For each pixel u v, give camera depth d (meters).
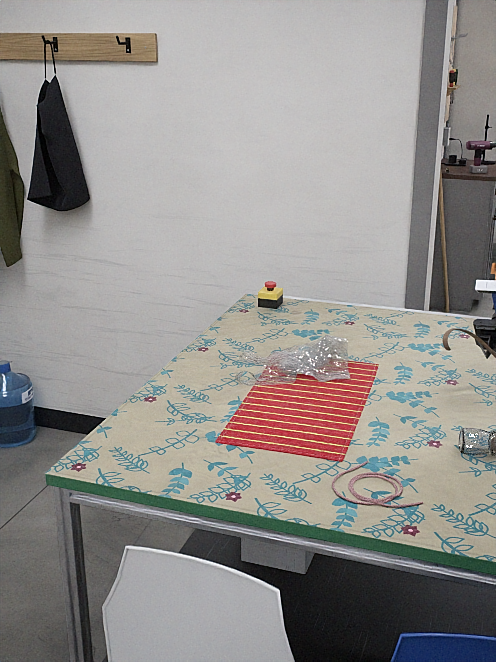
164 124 3.110
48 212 3.417
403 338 2.489
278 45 2.866
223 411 2.029
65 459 1.810
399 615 2.266
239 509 1.623
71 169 3.203
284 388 2.149
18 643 2.493
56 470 1.766
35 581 2.768
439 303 5.345
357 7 2.736
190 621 1.615
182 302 3.346
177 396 2.111
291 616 2.263
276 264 3.149
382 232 2.966
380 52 2.760
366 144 2.879
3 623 2.576
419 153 2.816
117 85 3.121
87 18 3.070
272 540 1.626
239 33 2.898
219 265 3.232
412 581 2.402
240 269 3.207
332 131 2.904
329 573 2.438
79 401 3.700
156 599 1.631
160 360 3.477
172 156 3.143
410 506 1.632
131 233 3.317
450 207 5.111
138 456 1.821
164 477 1.737
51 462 3.512
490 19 5.358
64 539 1.819
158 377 2.223
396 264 2.989
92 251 3.409
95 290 3.469
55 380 3.706
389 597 2.336
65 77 3.183
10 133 3.350
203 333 2.534
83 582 1.877
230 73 2.957
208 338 2.494
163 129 3.118
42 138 3.249
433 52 2.692
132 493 1.692
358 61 2.793
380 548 1.536
